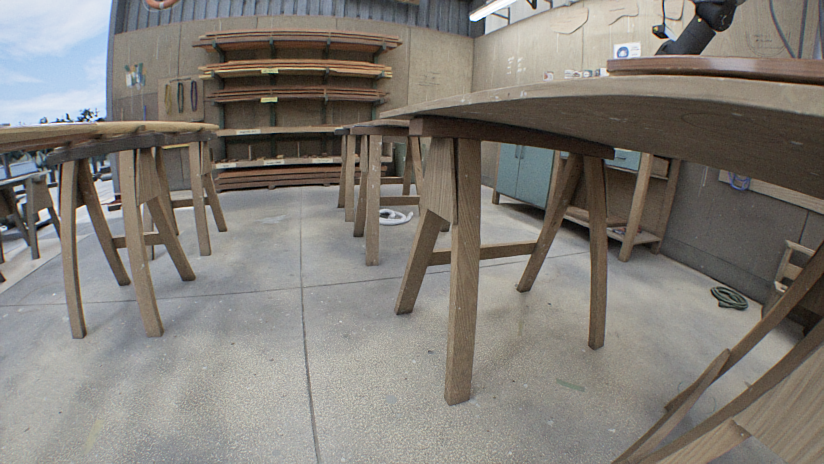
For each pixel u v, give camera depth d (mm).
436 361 904
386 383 806
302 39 3004
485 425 671
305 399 722
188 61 2917
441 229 2142
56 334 685
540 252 1192
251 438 578
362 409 711
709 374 412
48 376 507
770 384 130
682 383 714
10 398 365
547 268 1625
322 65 3392
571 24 2377
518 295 1322
